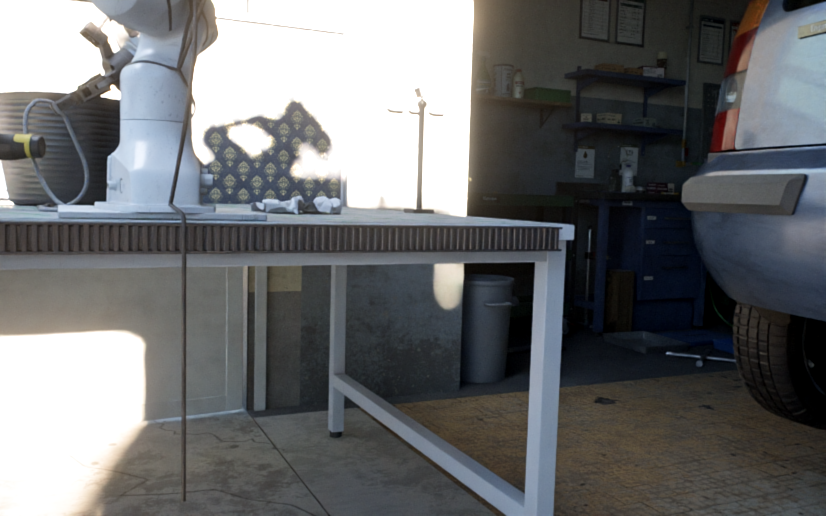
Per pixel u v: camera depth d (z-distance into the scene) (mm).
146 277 2584
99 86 1382
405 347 3107
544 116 4815
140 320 2586
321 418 2778
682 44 5238
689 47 5213
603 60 4969
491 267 4752
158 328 2620
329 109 2500
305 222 1192
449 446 1843
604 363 3851
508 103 4598
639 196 4565
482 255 1348
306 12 2807
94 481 2127
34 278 2408
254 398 2849
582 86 4850
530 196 4312
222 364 2748
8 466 2220
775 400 2186
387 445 2501
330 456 2382
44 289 2425
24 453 2331
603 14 4929
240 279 2748
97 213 1072
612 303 4633
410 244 1242
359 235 1204
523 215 4817
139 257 1100
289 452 2407
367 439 2556
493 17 4595
